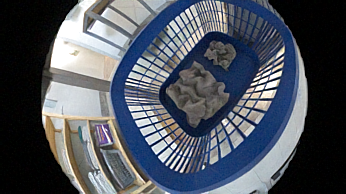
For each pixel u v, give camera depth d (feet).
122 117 0.618
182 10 0.579
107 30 2.426
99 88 0.821
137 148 0.488
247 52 0.770
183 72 1.091
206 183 0.220
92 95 3.657
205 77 1.000
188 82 1.036
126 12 2.287
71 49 2.754
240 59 0.865
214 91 0.911
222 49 0.893
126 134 0.523
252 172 0.700
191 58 1.245
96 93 4.074
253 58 0.717
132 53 0.694
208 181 0.226
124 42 3.774
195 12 2.077
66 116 0.999
